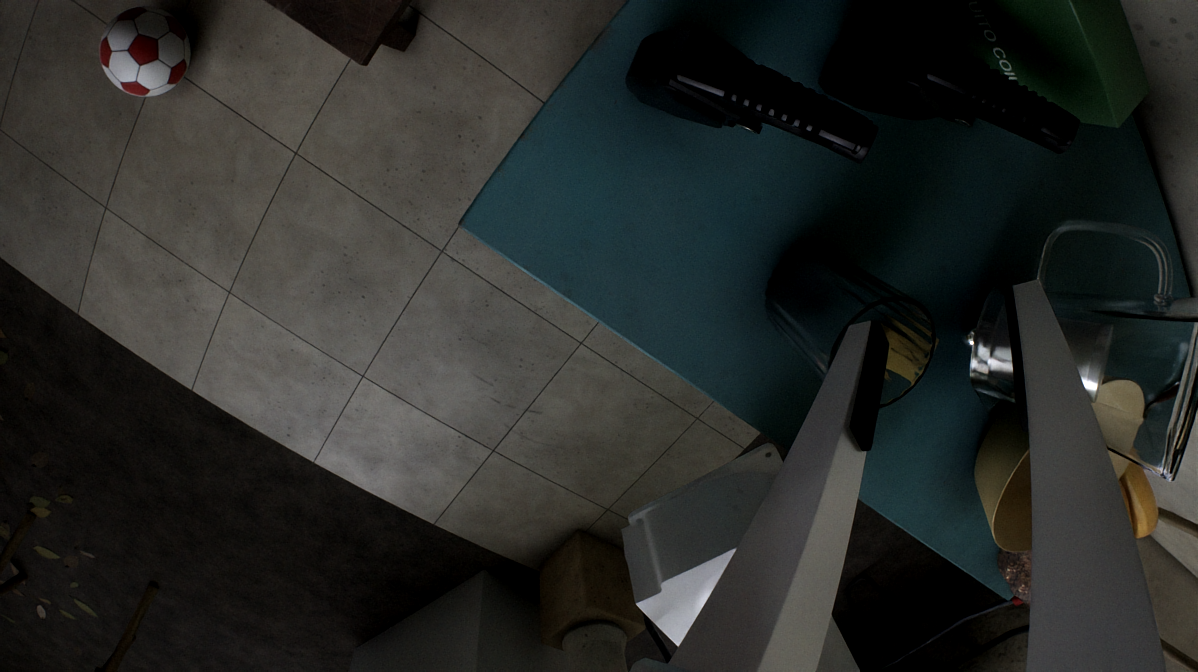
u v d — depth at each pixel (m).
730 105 0.194
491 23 0.959
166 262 1.054
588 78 0.269
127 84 0.752
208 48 0.879
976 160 0.315
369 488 1.402
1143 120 0.330
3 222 0.921
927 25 0.254
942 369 0.388
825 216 0.320
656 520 0.387
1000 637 1.611
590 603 1.305
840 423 0.090
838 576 0.078
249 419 1.261
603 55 0.265
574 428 1.395
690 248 0.319
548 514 1.516
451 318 1.220
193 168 0.978
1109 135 0.317
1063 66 0.190
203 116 0.936
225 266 1.084
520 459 1.417
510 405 1.340
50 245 0.974
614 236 0.310
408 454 1.368
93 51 0.820
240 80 0.921
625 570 1.525
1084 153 0.321
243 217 1.045
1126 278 0.380
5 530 1.325
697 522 0.365
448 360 1.265
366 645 1.696
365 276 1.148
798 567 0.070
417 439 1.351
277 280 1.119
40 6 0.745
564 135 0.281
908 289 0.351
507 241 0.303
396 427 1.327
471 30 0.960
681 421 1.429
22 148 0.863
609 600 1.363
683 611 0.354
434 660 1.396
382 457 1.362
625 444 1.438
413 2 0.918
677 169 0.297
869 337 0.107
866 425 0.092
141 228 1.008
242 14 0.865
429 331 1.227
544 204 0.296
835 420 0.092
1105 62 0.171
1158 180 0.366
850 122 0.169
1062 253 0.357
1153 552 1.427
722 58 0.176
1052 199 0.335
